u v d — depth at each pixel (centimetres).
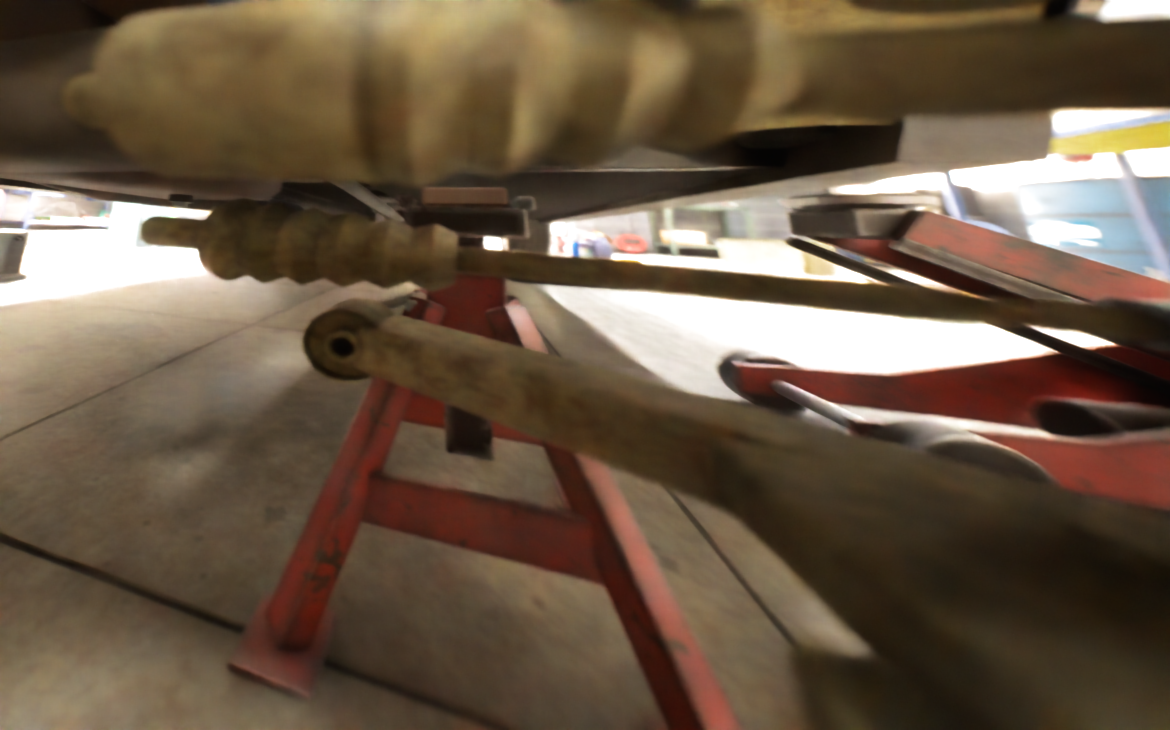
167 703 18.4
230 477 34.9
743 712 18.8
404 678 19.8
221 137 10.5
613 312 116.0
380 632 22.0
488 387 18.1
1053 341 45.4
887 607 7.9
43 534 27.9
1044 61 7.3
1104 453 33.1
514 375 17.7
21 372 56.5
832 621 23.5
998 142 37.6
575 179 70.6
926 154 38.8
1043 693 5.9
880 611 8.0
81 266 180.7
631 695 19.4
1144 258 225.1
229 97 9.7
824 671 7.6
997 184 327.8
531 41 8.1
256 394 51.9
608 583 19.7
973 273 38.8
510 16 8.4
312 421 45.3
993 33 7.6
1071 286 37.6
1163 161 250.7
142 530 28.6
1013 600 7.5
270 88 9.3
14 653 20.3
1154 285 36.2
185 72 10.0
